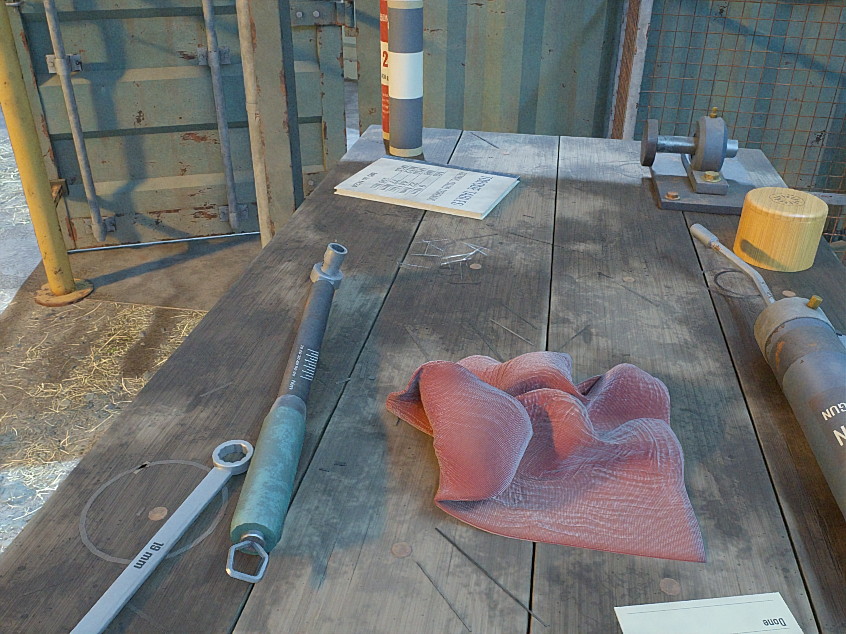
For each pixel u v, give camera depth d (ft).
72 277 8.325
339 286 2.588
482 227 3.055
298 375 1.965
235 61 8.754
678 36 8.052
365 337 2.303
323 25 8.694
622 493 1.703
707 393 2.059
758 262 2.756
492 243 2.918
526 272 2.701
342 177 3.559
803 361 1.904
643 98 8.497
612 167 3.735
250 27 6.224
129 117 8.640
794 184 8.622
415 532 1.606
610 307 2.479
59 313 8.007
